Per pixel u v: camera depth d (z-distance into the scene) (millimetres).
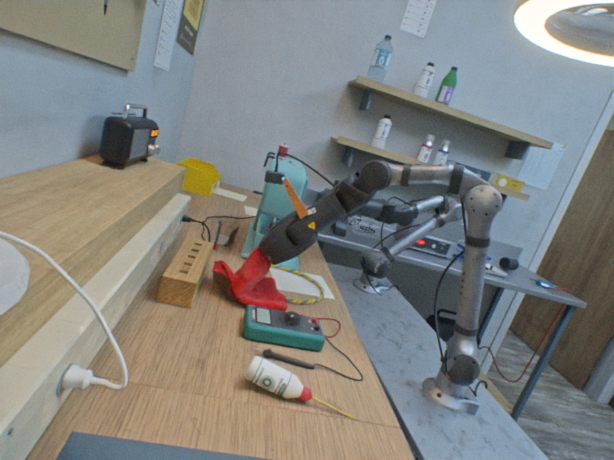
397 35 2036
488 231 787
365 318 1158
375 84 1904
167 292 782
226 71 1994
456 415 828
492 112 2211
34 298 386
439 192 2315
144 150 984
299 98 2072
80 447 442
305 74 2041
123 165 909
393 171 836
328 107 2102
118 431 479
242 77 2011
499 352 3287
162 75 1410
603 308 3014
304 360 743
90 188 702
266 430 550
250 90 2034
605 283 3048
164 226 827
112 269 585
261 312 795
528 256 2511
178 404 548
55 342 404
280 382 606
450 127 2209
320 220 874
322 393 665
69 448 437
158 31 1232
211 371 635
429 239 1927
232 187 2094
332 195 875
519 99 2206
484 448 753
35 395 348
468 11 2040
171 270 803
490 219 773
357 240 1790
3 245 377
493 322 2630
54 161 782
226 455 488
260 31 1958
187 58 1748
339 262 2375
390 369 926
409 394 851
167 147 1813
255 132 2098
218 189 1942
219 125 2067
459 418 821
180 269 820
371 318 1171
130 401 528
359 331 1066
